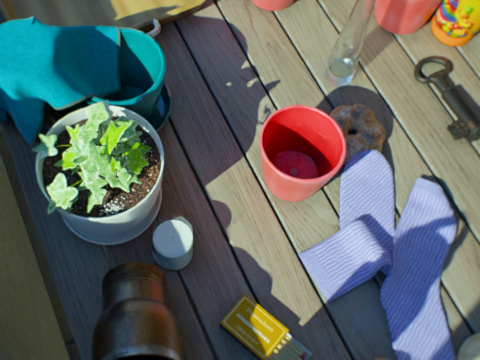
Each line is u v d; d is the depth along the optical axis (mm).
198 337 780
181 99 934
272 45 978
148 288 725
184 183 873
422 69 961
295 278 814
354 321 790
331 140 823
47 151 747
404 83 949
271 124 818
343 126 886
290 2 1000
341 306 799
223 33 988
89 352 771
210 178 877
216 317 791
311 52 973
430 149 899
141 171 764
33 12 998
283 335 763
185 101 932
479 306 800
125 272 738
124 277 734
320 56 970
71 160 746
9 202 1487
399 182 876
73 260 823
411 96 939
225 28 992
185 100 933
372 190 865
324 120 817
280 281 812
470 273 819
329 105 931
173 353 665
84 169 685
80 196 750
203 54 970
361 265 815
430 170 893
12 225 1376
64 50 791
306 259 820
